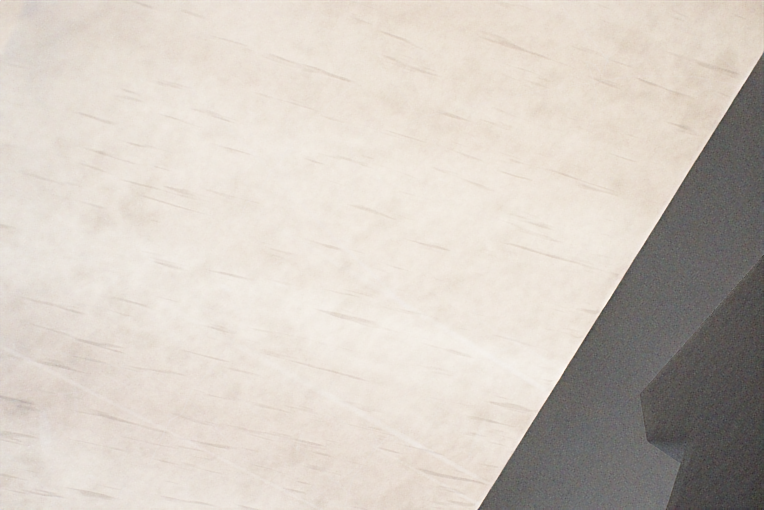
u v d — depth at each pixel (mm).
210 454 296
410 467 308
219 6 257
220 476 299
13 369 279
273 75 264
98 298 276
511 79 274
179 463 296
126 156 265
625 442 418
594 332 436
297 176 274
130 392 286
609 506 417
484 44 270
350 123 271
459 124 276
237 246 277
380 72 268
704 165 417
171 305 280
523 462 447
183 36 258
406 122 274
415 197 281
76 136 262
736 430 63
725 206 408
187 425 292
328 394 296
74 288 274
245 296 282
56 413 285
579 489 427
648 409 70
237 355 288
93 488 294
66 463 290
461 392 302
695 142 288
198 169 269
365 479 307
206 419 292
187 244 275
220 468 298
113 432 289
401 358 296
